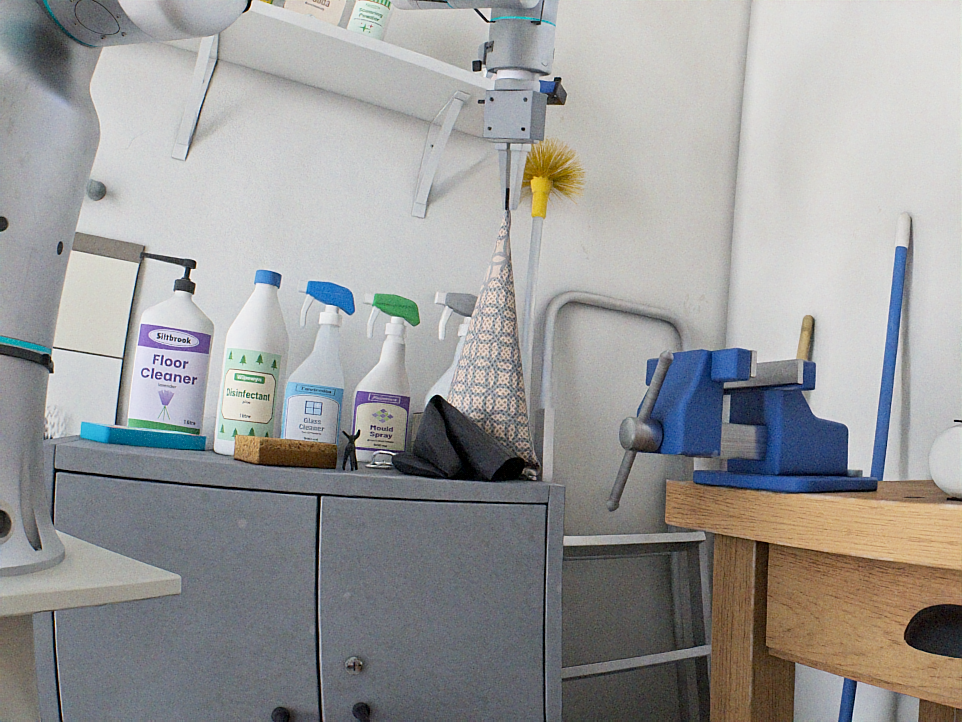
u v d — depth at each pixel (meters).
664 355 0.565
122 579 0.245
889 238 1.342
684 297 1.560
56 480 0.406
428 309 1.120
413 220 1.108
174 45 0.776
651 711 1.361
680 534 1.345
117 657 0.422
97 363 0.688
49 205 0.231
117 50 0.708
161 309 0.680
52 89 0.221
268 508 0.568
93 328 0.686
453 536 0.720
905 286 1.297
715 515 0.683
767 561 0.713
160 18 0.253
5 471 0.203
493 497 0.764
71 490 0.417
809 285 1.475
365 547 0.641
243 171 0.880
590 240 1.388
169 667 0.460
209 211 0.837
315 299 0.895
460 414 0.791
